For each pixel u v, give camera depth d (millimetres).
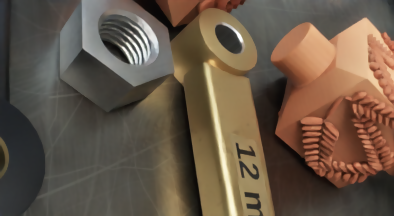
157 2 161
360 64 148
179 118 143
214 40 142
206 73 138
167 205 123
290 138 168
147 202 119
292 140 169
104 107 124
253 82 181
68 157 110
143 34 132
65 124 114
